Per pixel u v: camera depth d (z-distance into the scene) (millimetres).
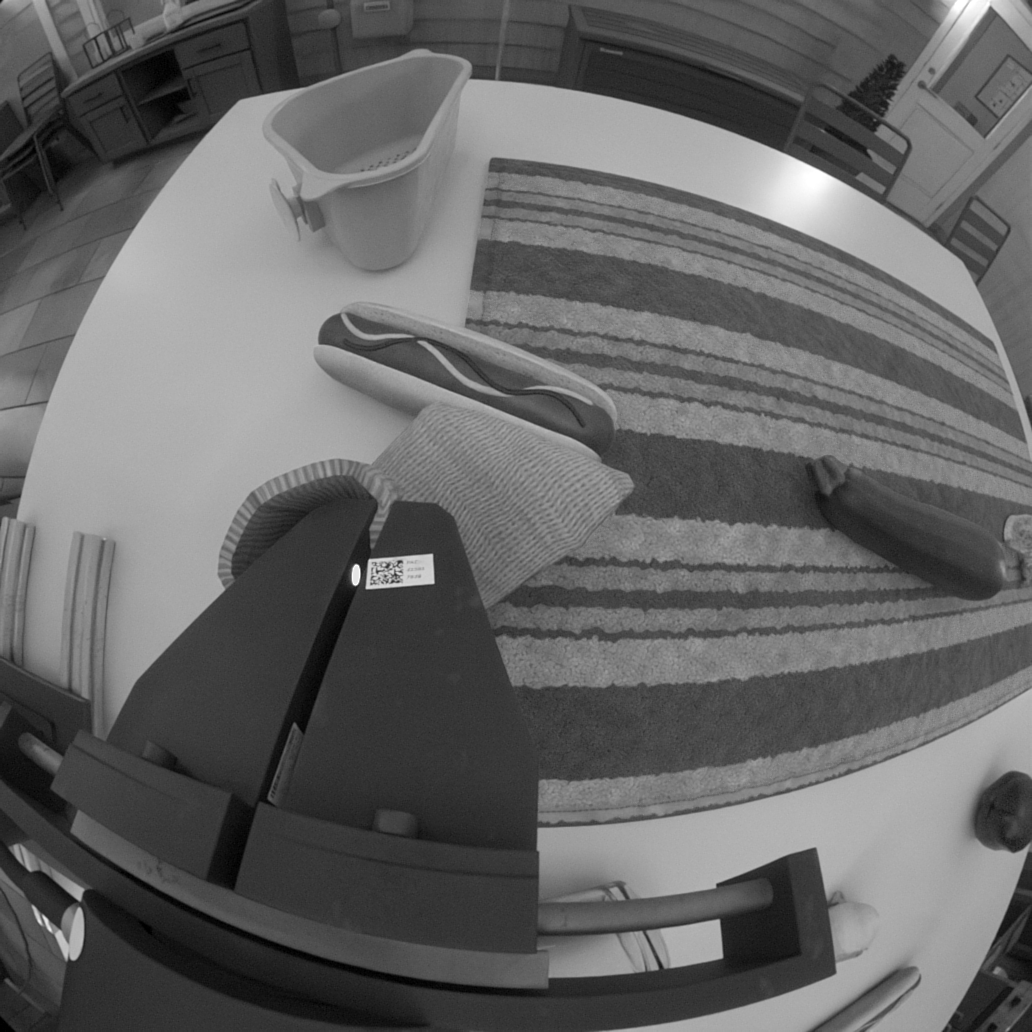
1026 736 214
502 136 286
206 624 70
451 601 78
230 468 199
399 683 64
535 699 186
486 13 1296
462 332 191
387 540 90
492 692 64
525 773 54
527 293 238
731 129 1408
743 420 234
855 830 184
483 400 187
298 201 191
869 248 323
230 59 1035
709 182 302
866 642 211
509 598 196
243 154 261
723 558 212
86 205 1291
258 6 857
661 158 303
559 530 155
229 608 73
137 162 1392
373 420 213
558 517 155
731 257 270
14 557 151
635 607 201
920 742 199
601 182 275
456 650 70
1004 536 249
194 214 239
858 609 215
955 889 169
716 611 205
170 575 181
